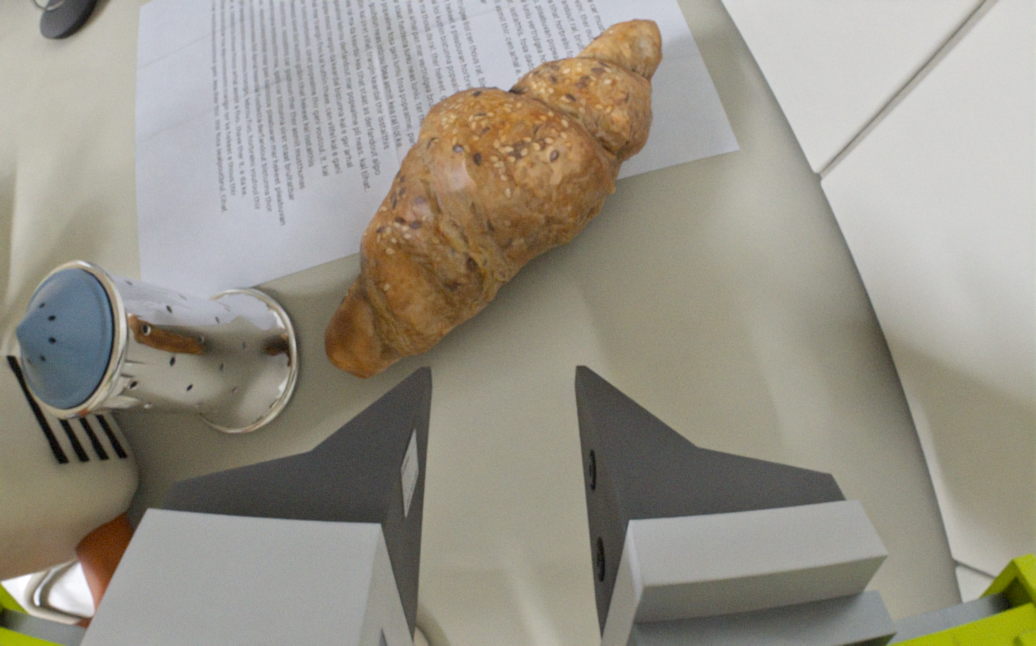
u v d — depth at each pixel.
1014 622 0.067
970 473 0.150
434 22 0.223
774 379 0.190
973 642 0.066
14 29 0.260
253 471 0.088
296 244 0.214
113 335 0.124
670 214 0.202
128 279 0.139
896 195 0.150
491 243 0.169
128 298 0.131
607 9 0.217
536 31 0.218
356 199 0.214
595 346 0.198
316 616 0.063
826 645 0.069
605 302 0.200
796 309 0.193
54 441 0.158
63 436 0.165
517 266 0.183
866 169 0.161
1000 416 0.130
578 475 0.192
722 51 0.210
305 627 0.062
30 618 0.069
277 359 0.198
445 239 0.168
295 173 0.219
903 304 0.165
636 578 0.072
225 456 0.205
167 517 0.074
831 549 0.072
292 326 0.207
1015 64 0.089
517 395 0.198
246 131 0.225
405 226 0.170
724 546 0.073
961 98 0.110
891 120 0.139
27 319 0.111
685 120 0.206
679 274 0.199
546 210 0.169
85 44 0.247
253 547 0.071
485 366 0.200
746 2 0.190
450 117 0.166
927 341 0.158
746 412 0.189
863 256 0.181
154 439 0.209
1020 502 0.127
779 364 0.191
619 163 0.187
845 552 0.071
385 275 0.171
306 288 0.211
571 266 0.203
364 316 0.177
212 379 0.166
